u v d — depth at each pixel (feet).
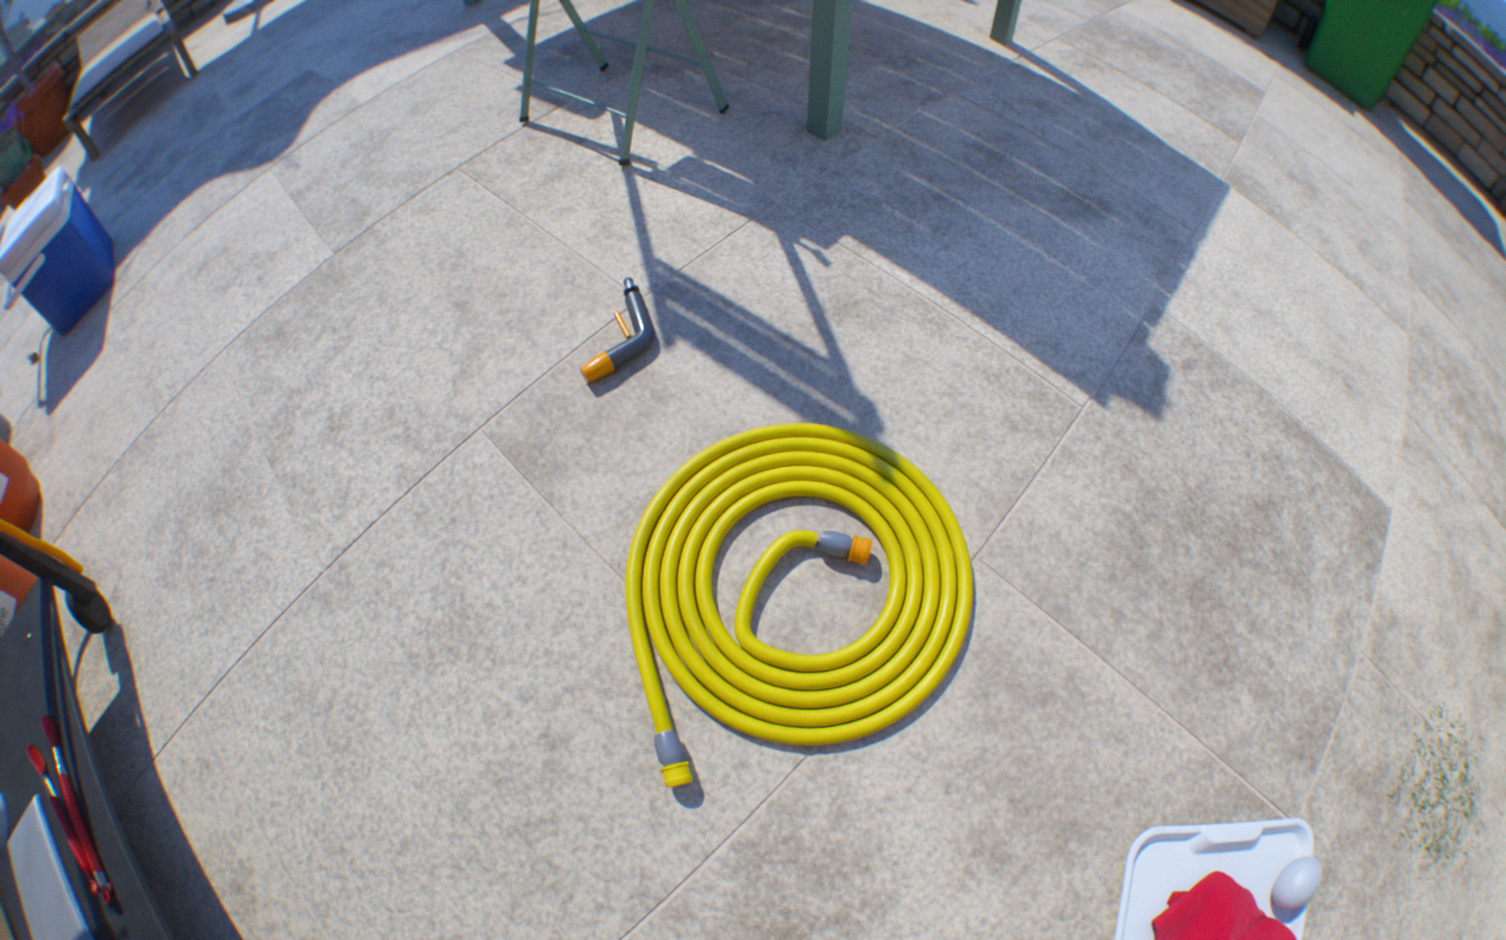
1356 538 2.526
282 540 2.556
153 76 6.524
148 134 5.119
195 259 3.619
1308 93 5.213
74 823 1.303
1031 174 3.745
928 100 4.141
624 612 2.443
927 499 2.635
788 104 4.066
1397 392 3.004
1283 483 2.687
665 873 1.985
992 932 1.851
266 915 1.737
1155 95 4.504
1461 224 4.333
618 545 2.572
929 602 2.396
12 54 4.143
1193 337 3.122
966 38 4.734
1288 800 1.959
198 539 2.543
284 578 2.468
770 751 2.199
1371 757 1.982
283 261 3.489
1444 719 1.991
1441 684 2.087
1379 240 3.825
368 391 2.949
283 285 3.374
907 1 5.112
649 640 2.392
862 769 2.164
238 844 1.870
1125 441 2.799
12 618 1.840
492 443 2.804
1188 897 1.772
